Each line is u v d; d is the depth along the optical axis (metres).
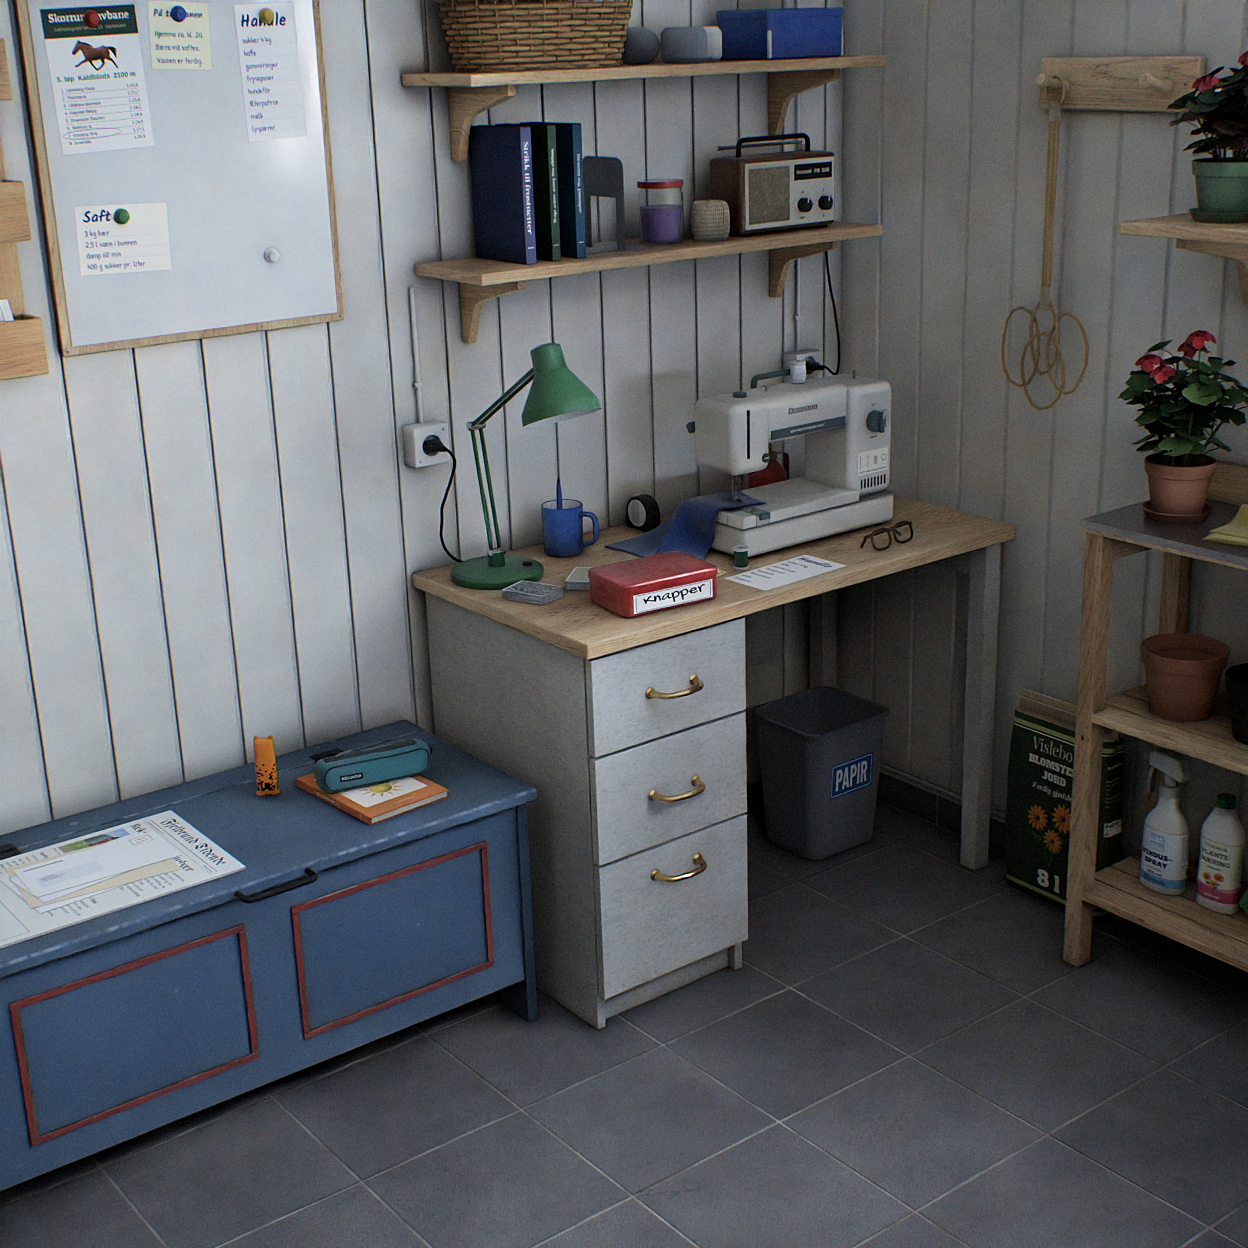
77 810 2.978
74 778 2.961
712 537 3.314
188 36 2.769
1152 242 3.137
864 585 3.922
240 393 2.982
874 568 3.239
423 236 3.126
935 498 3.692
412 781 3.022
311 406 3.069
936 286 3.562
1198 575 3.214
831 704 3.886
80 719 2.943
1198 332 2.936
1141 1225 2.588
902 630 3.857
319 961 2.860
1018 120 3.316
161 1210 2.688
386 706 3.313
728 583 3.153
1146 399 2.975
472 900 3.026
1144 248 3.153
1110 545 3.051
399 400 3.175
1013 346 3.439
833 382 3.374
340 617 3.206
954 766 3.821
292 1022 2.856
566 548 3.331
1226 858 3.118
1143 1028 3.091
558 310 3.342
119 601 2.936
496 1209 2.667
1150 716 3.119
